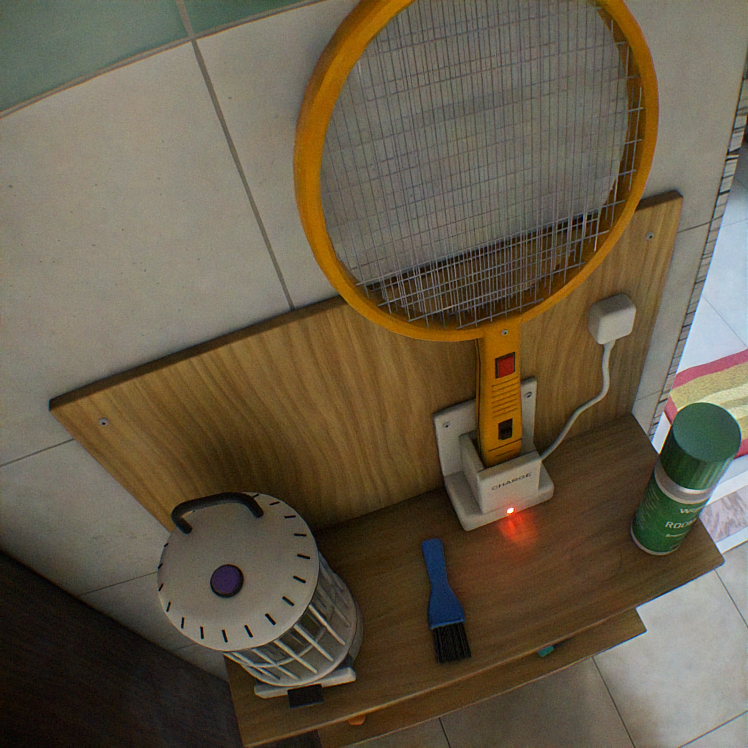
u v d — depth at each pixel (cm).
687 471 44.7
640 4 32.5
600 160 41.1
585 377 59.2
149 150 31.3
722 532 152.9
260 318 42.8
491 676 83.5
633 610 85.6
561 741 129.5
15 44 24.6
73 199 31.8
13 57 25.0
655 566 56.8
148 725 66.6
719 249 216.8
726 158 44.2
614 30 28.6
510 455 55.9
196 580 41.9
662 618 142.9
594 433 67.1
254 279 40.2
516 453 56.0
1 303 34.9
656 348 61.8
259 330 42.4
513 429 52.6
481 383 47.9
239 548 43.0
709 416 44.8
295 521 44.8
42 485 48.5
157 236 35.4
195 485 52.9
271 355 44.1
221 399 45.9
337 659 52.3
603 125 38.9
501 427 51.7
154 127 30.4
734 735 121.3
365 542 63.7
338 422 52.3
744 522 153.2
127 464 48.1
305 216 31.2
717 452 42.8
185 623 40.8
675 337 61.4
